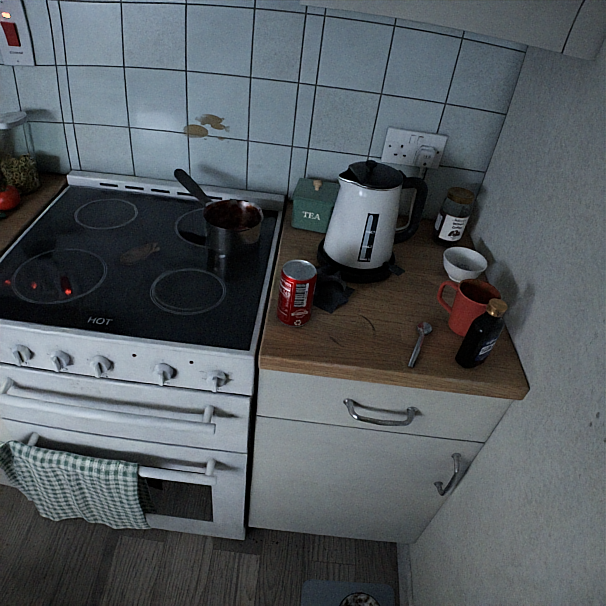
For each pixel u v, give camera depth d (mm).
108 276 953
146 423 881
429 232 1216
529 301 878
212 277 986
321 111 1103
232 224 1145
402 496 1155
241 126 1140
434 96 1059
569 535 635
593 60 700
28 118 1149
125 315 871
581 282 714
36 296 884
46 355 872
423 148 1124
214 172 1225
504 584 791
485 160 1150
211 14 973
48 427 1033
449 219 1120
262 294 963
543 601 660
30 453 1006
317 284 970
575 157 757
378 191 901
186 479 1014
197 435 1000
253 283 985
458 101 1061
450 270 1029
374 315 938
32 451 1007
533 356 838
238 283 980
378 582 1387
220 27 992
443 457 1027
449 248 1067
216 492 1165
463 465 1044
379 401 914
